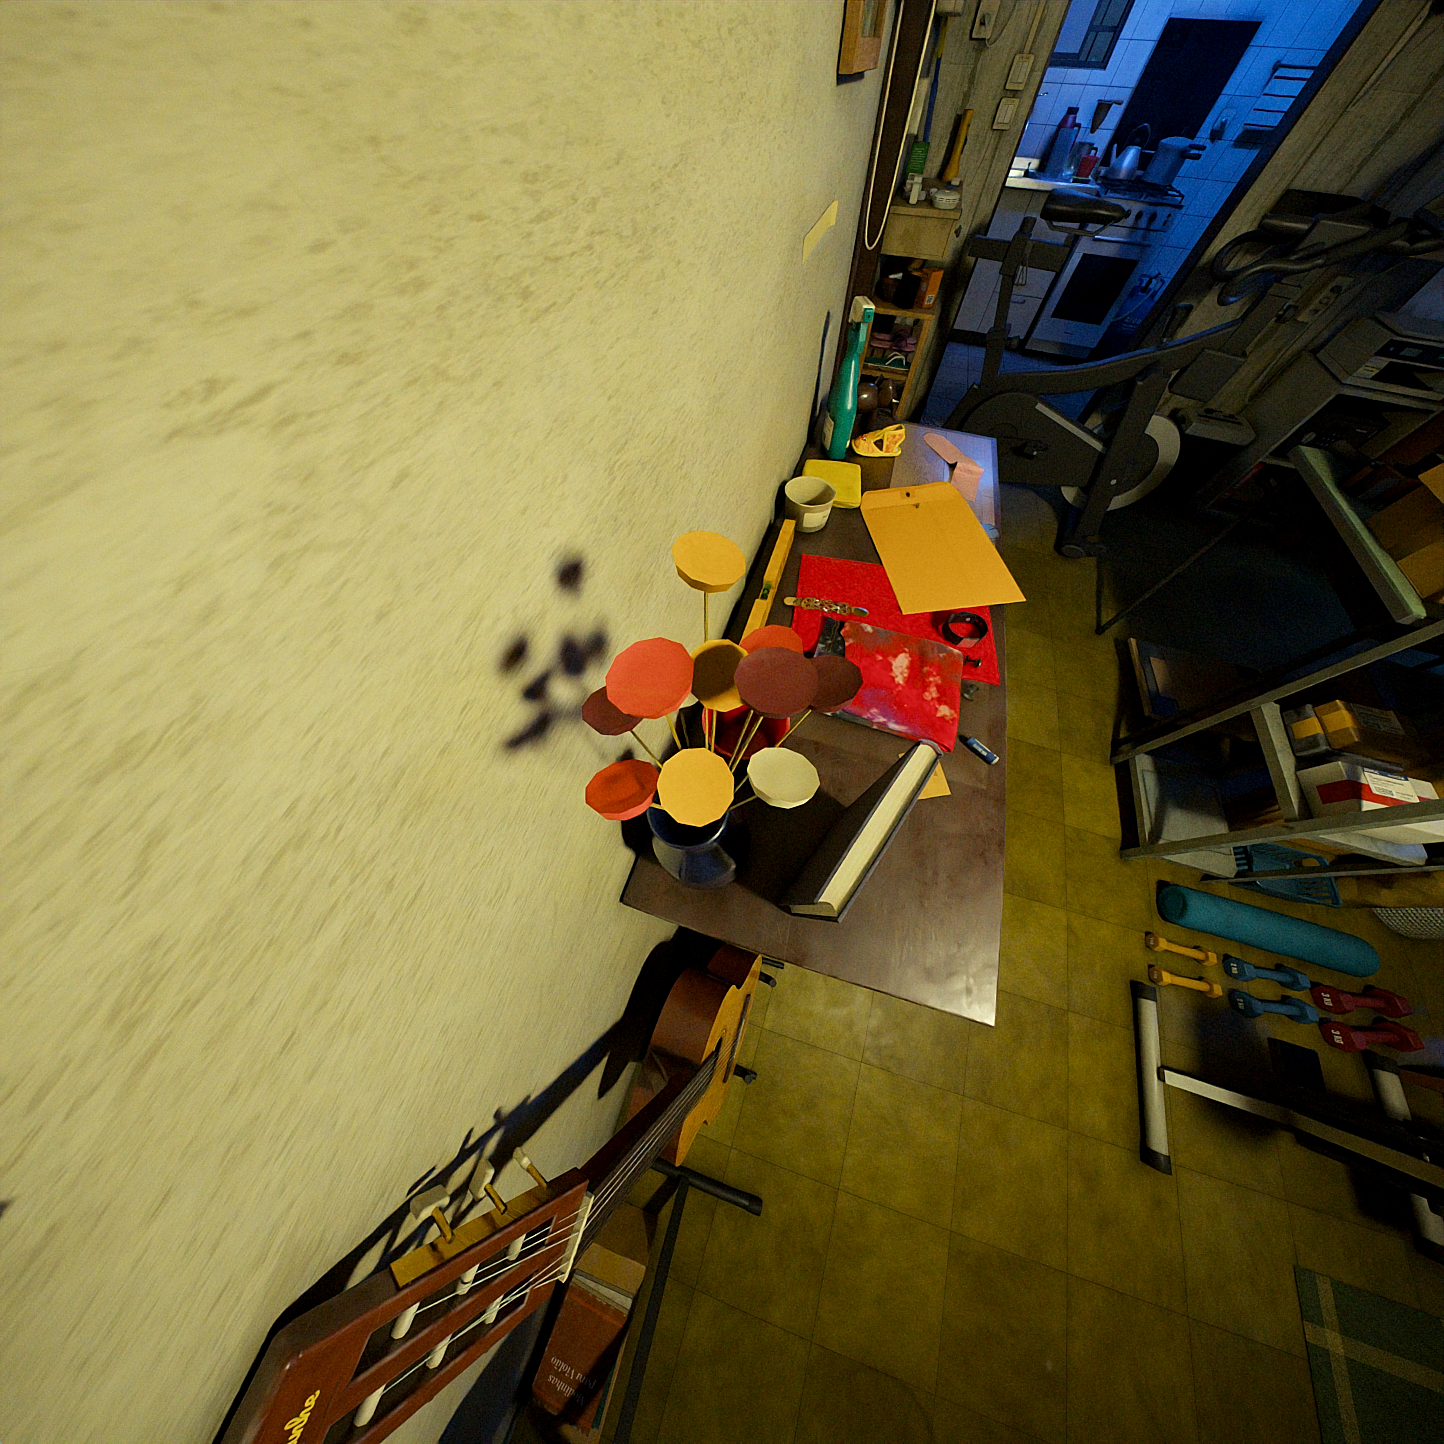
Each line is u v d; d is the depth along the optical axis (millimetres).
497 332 129
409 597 129
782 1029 1044
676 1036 582
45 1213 77
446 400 121
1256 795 1169
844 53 361
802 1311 793
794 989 1087
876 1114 953
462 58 94
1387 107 1101
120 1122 87
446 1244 191
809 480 726
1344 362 1426
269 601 93
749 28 209
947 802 510
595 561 233
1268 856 1189
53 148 51
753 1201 864
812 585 675
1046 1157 900
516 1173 365
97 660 69
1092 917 1145
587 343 171
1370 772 758
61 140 51
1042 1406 717
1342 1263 788
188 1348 111
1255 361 1672
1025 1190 874
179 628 79
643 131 160
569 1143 539
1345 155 1192
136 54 54
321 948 129
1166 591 1748
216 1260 115
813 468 812
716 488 400
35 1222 76
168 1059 94
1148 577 1789
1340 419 1615
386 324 98
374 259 91
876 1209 869
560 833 285
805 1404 729
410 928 167
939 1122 941
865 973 426
